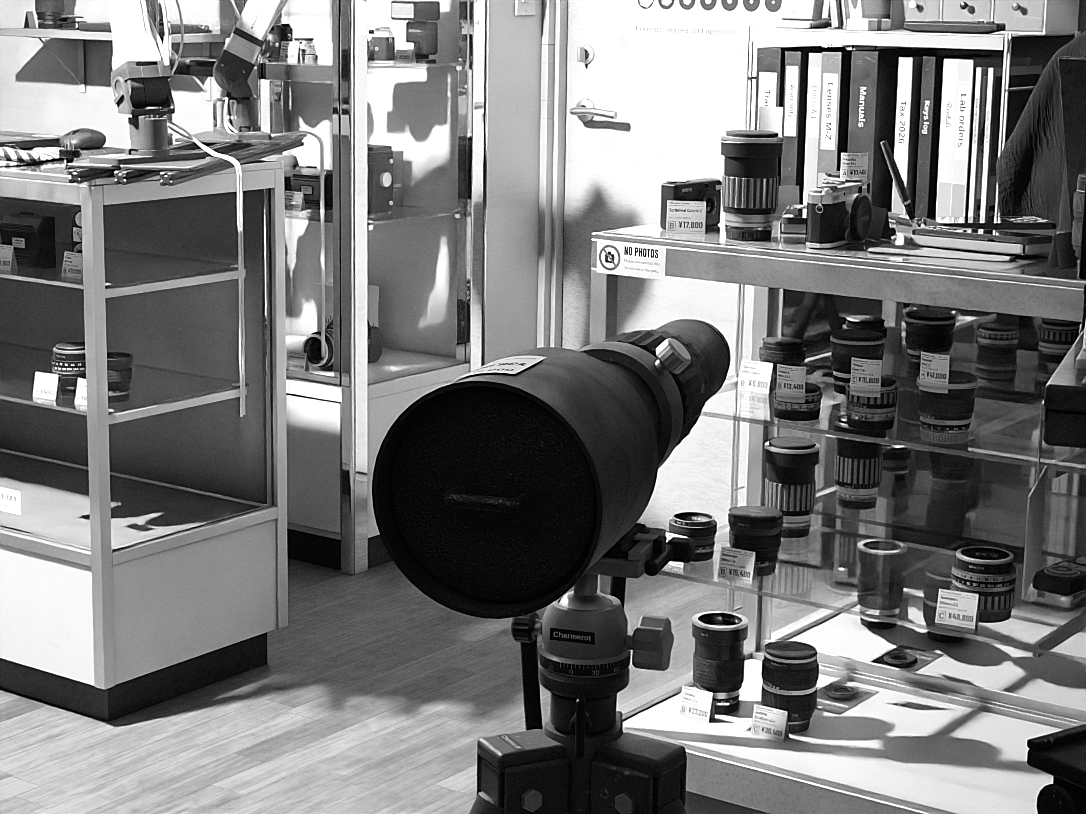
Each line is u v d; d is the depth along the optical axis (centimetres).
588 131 476.3
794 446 294.8
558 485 115.9
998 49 352.3
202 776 331.4
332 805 320.7
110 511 345.6
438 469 117.9
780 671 282.9
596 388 121.3
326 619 413.1
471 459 117.2
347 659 389.2
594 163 476.7
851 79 371.0
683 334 152.6
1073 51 345.4
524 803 134.6
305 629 406.6
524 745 136.3
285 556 382.4
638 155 469.4
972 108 358.8
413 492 118.6
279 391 375.4
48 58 538.7
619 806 134.6
